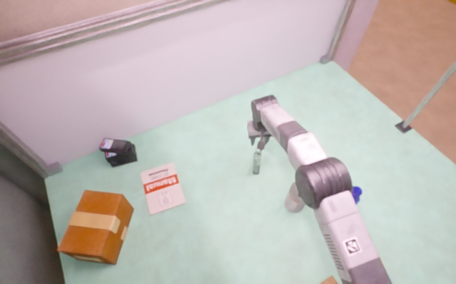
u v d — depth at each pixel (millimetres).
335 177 580
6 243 988
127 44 980
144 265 1010
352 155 1280
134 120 1268
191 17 1026
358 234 559
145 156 1276
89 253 891
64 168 1240
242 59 1322
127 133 1308
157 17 920
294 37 1390
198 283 977
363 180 1207
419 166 1247
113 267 1007
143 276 990
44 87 947
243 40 1236
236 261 1018
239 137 1337
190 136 1340
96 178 1211
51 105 1009
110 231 939
